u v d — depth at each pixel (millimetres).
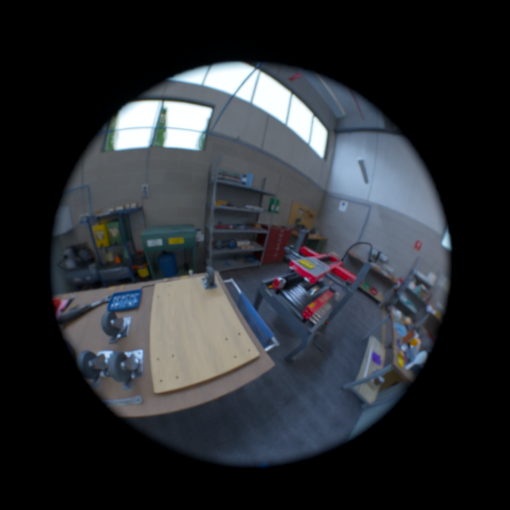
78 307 199
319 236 3400
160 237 1202
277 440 281
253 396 646
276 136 1607
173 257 1610
